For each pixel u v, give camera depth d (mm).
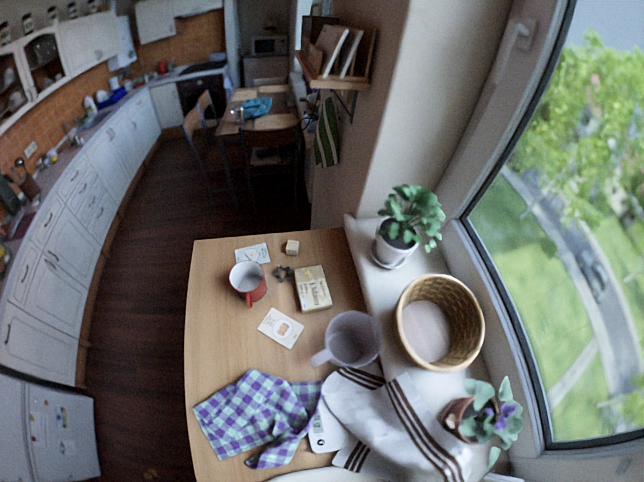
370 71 437
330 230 788
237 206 1838
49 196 757
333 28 387
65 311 818
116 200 1582
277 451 352
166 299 1346
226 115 1485
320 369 512
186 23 1815
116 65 1568
